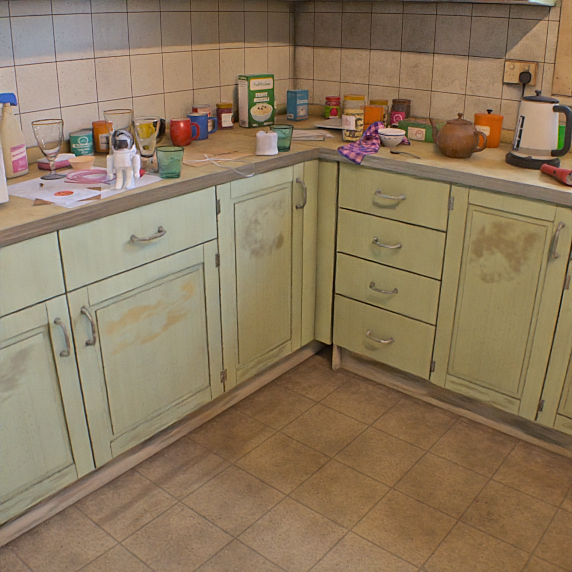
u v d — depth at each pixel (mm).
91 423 1716
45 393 1570
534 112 1891
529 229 1811
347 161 2139
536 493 1848
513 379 1997
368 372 2463
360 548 1664
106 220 1583
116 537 1686
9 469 1534
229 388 2169
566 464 1970
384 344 2299
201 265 1911
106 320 1670
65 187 1678
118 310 1694
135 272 1705
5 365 1456
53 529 1702
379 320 2280
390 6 2487
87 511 1776
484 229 1906
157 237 1681
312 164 2207
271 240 2140
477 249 1942
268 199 2071
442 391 2260
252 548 1663
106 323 1673
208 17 2410
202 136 2304
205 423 2194
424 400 2326
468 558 1620
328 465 1990
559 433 1999
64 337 1573
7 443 1512
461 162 2002
